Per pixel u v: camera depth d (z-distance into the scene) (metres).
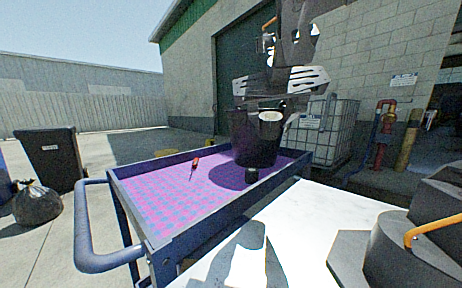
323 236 0.275
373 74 2.574
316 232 0.285
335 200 0.383
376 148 2.709
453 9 1.929
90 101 8.022
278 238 0.273
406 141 2.314
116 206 0.619
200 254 0.931
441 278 0.136
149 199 0.458
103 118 8.498
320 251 0.246
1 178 1.775
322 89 0.237
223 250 0.252
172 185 0.543
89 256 0.222
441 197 0.164
